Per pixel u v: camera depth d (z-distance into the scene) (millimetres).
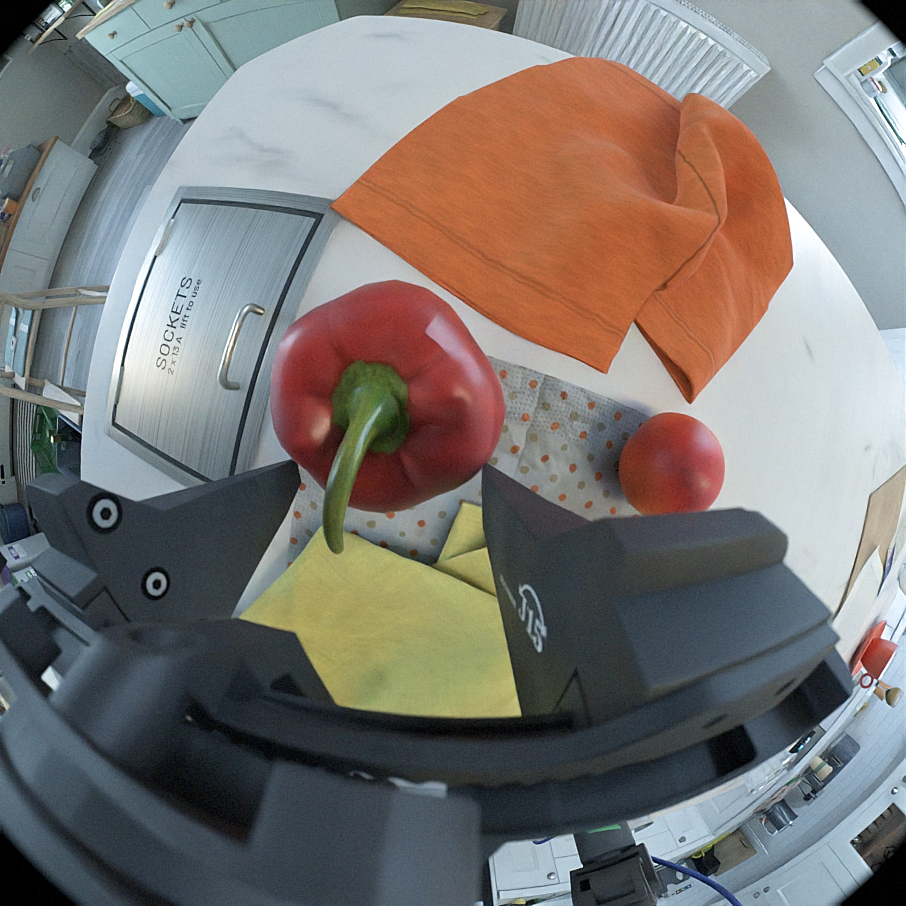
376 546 149
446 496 162
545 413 158
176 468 154
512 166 136
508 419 158
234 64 478
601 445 162
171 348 145
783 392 163
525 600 55
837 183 401
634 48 413
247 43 392
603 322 147
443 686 136
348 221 142
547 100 128
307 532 163
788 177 568
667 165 132
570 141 130
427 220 139
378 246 145
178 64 376
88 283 888
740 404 162
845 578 201
